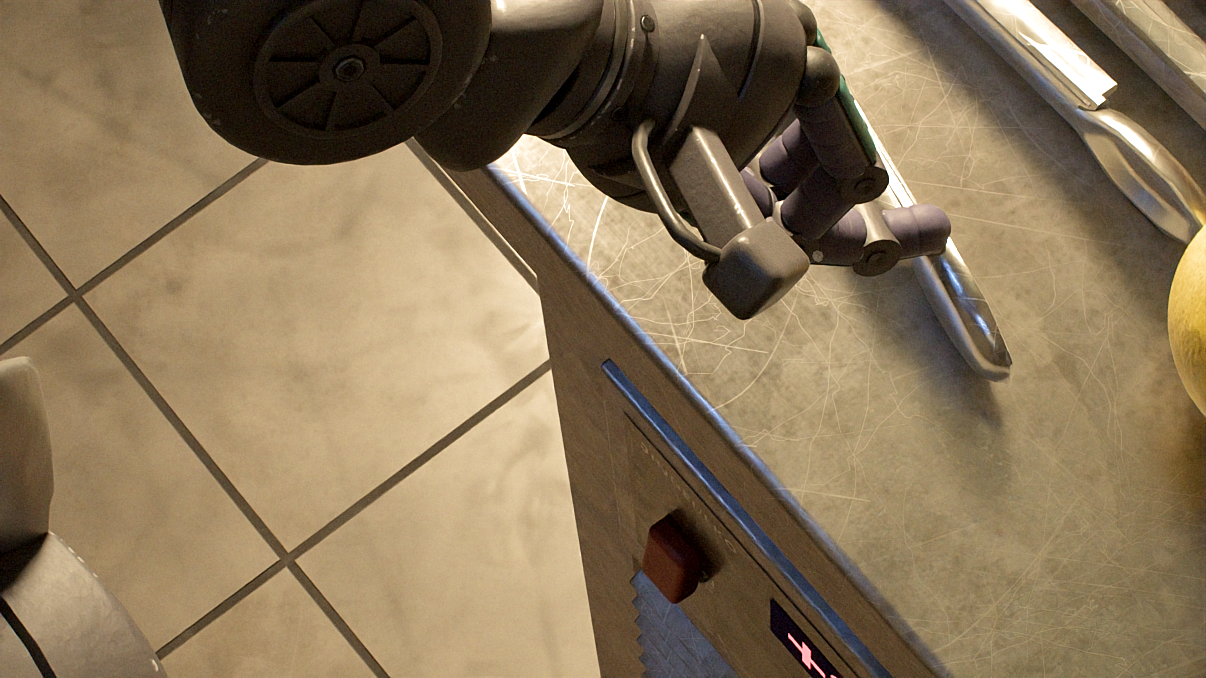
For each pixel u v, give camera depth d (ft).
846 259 2.463
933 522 2.788
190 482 5.851
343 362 5.933
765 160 2.429
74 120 6.158
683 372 2.854
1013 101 2.947
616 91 2.210
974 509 2.791
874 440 2.820
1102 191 2.907
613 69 2.204
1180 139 2.924
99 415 5.911
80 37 6.231
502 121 2.161
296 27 2.022
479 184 2.993
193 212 6.068
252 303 5.988
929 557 2.775
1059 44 2.884
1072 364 2.841
